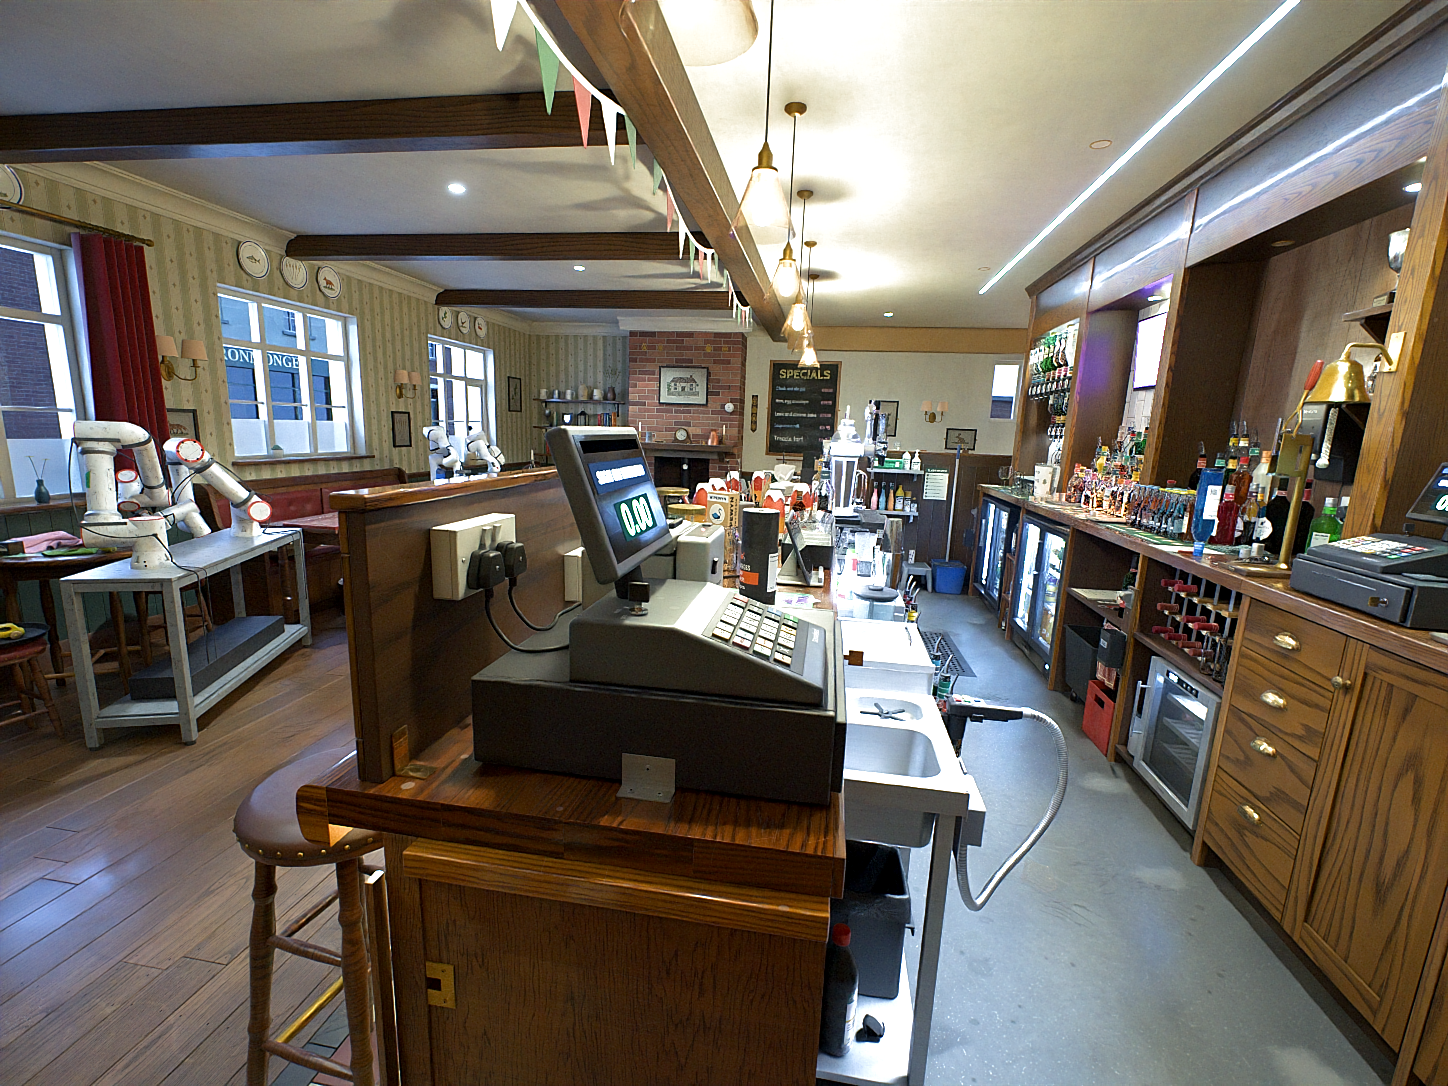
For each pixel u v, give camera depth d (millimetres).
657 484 8367
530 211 3987
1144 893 2082
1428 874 1401
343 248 4671
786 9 1982
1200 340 3107
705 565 926
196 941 1754
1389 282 2290
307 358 5167
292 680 3482
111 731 2864
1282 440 2064
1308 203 2269
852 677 1610
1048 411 5507
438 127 2617
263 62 2397
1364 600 1647
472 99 2575
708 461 8445
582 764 722
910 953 1805
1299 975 1780
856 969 1340
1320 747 1722
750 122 2722
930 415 7957
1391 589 1571
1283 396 2790
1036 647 4011
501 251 4488
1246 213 2617
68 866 2019
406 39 2216
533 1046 720
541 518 1054
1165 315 3699
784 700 686
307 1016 1316
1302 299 2716
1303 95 2286
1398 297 1872
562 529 1141
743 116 2672
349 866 1105
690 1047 685
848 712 1471
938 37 2093
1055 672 3721
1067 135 2730
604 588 957
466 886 694
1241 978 1763
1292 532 2116
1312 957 1700
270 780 1188
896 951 1466
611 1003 692
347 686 3432
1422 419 1849
